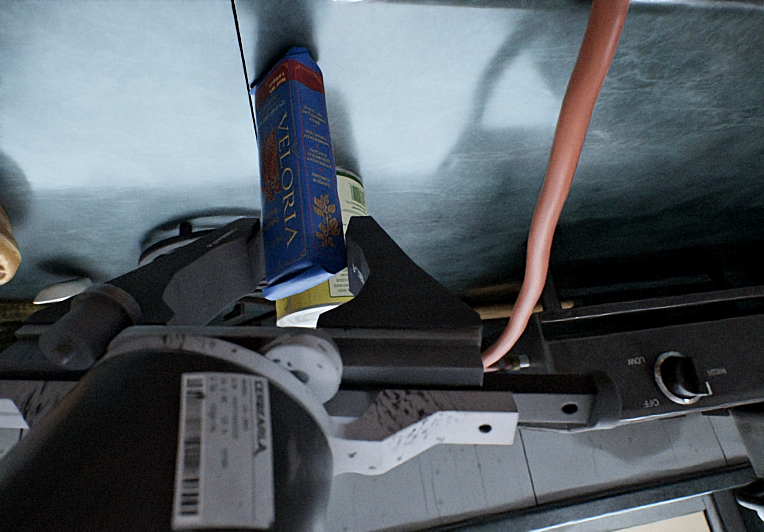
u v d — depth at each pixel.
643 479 0.789
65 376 0.099
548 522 0.709
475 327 0.097
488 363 0.422
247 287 0.163
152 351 0.069
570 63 0.217
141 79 0.189
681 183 0.389
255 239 0.167
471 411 0.084
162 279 0.125
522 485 0.750
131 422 0.056
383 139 0.260
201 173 0.267
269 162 0.174
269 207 0.168
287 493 0.060
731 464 0.830
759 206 0.485
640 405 0.427
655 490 0.758
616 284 0.828
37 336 0.104
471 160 0.298
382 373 0.091
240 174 0.274
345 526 0.683
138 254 0.373
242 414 0.063
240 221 0.169
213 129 0.228
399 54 0.196
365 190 0.319
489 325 0.831
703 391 0.408
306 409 0.075
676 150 0.325
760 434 0.605
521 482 0.752
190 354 0.069
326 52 0.189
